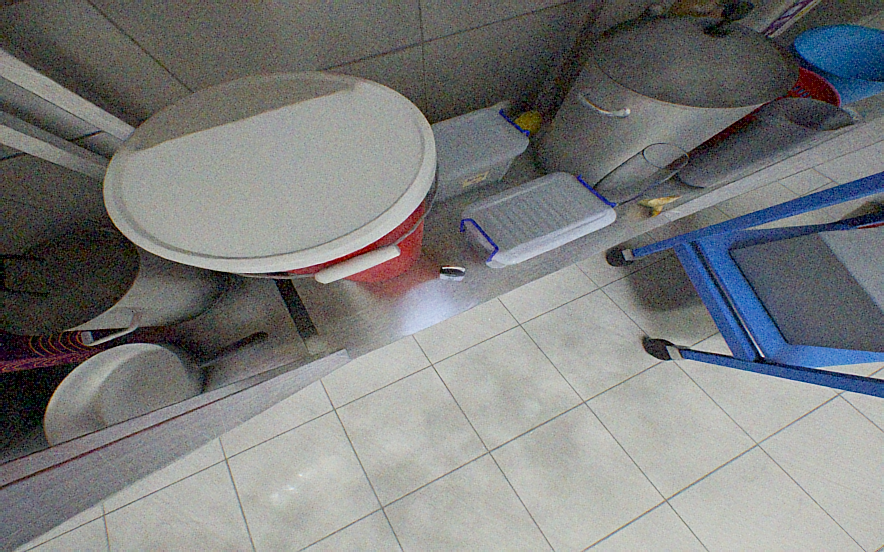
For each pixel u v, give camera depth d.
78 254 0.319
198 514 0.461
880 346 0.275
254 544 0.444
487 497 0.461
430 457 0.486
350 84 0.203
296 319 0.592
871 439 0.481
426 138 0.174
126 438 0.115
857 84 0.437
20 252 0.404
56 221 0.380
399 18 0.311
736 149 0.383
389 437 0.500
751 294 0.377
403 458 0.486
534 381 0.532
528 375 0.536
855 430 0.487
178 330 0.443
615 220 0.452
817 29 0.490
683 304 0.586
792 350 0.347
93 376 0.400
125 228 0.152
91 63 0.242
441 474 0.475
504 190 0.482
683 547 0.430
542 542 0.436
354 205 0.158
